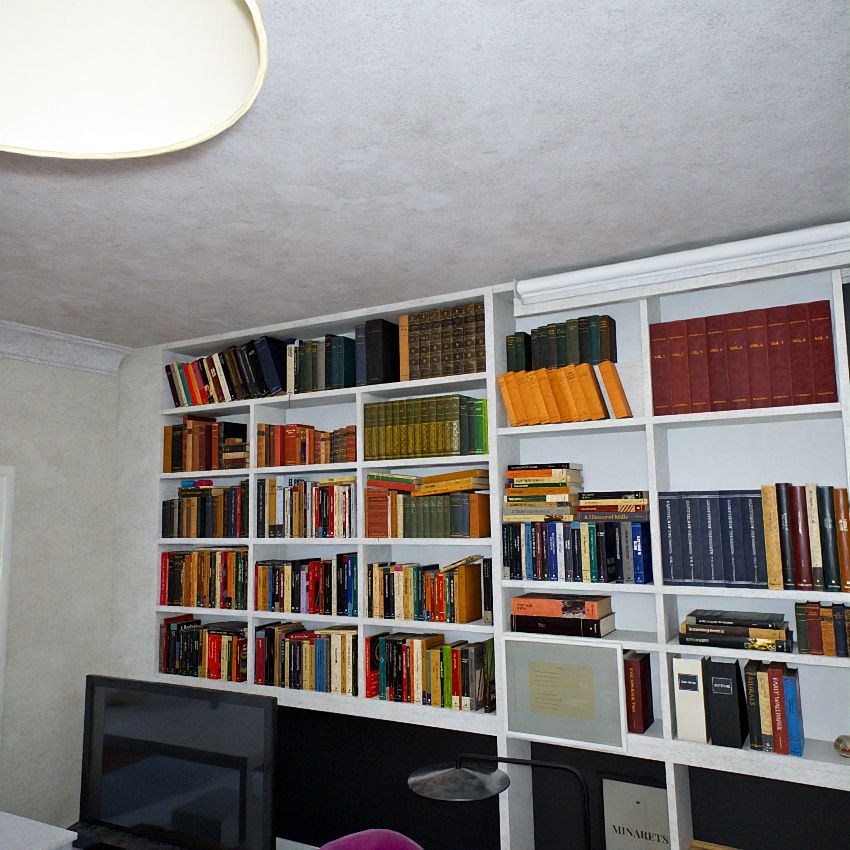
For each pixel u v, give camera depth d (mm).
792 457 2492
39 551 3426
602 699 2491
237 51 646
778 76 1505
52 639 3453
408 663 2898
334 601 3093
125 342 3673
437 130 1676
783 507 2303
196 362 3607
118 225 2195
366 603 3014
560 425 2659
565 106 1589
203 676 3409
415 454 2960
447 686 2807
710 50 1412
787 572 2283
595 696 2503
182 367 3654
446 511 2868
